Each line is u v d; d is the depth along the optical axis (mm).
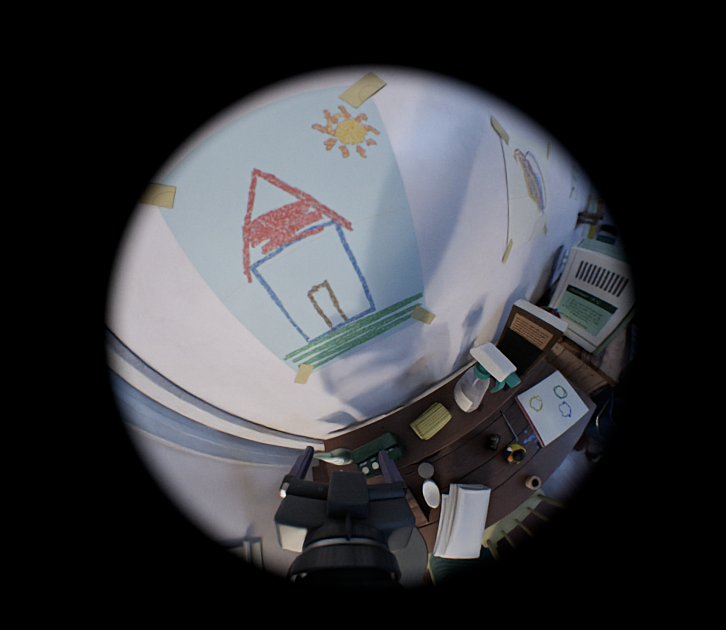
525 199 113
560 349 316
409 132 55
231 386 150
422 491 262
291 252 96
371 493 76
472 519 128
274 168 53
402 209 101
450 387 343
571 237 262
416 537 87
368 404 310
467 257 156
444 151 69
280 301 116
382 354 211
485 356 156
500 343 312
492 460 246
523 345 235
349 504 53
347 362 196
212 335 103
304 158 55
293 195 71
